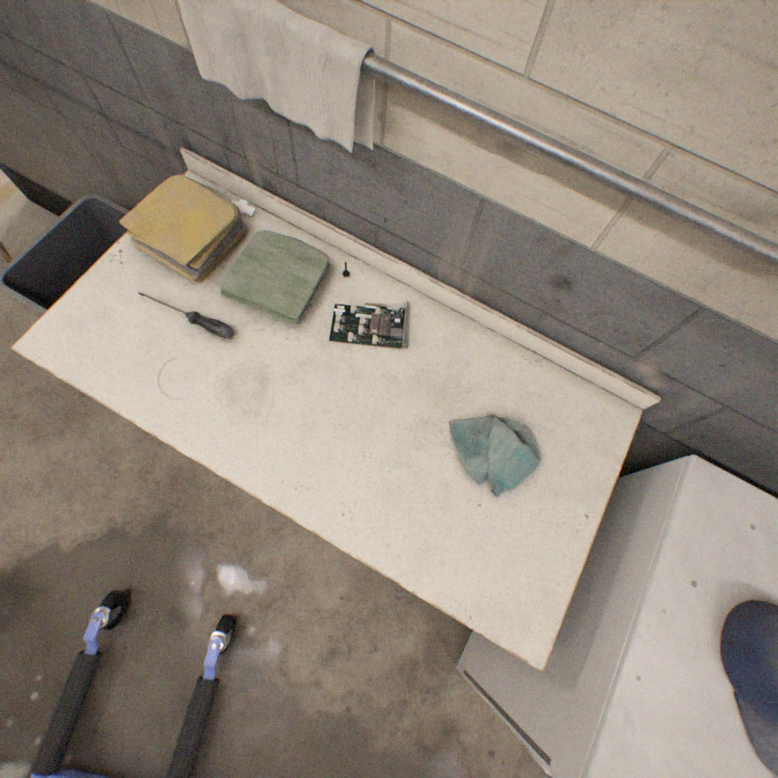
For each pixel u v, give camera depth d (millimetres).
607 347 935
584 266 789
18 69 1201
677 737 743
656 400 962
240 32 623
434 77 644
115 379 949
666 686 767
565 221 733
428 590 856
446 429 965
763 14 429
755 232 597
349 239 1043
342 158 870
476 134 684
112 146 1292
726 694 770
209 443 918
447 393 993
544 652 834
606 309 848
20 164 1795
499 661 1273
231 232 1040
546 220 750
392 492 912
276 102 692
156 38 855
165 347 981
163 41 852
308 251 1037
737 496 889
